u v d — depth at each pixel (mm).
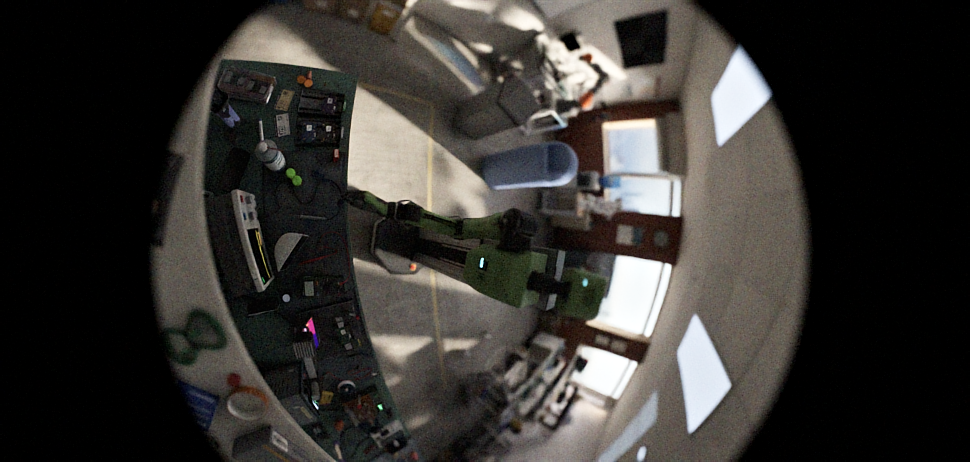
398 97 1213
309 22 469
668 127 1812
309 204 490
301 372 439
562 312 408
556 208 3224
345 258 622
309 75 336
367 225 1303
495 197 2334
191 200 86
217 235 213
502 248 599
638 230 2663
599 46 1241
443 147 1663
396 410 855
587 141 3008
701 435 417
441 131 1604
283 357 437
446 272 1066
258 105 262
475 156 1978
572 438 2730
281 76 278
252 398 152
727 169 754
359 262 1296
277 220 413
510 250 575
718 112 680
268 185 368
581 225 3091
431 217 672
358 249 1277
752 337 377
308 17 442
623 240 2896
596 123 2774
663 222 2308
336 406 590
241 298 330
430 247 1203
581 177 3046
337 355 600
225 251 234
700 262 1319
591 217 2998
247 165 298
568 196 3099
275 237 415
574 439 2694
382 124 1196
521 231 551
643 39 884
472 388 2432
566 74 1881
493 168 1964
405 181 1467
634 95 1937
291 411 322
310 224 505
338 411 595
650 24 673
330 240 570
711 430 368
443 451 2425
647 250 2584
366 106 1057
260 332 378
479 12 1035
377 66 988
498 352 2318
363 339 689
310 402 388
